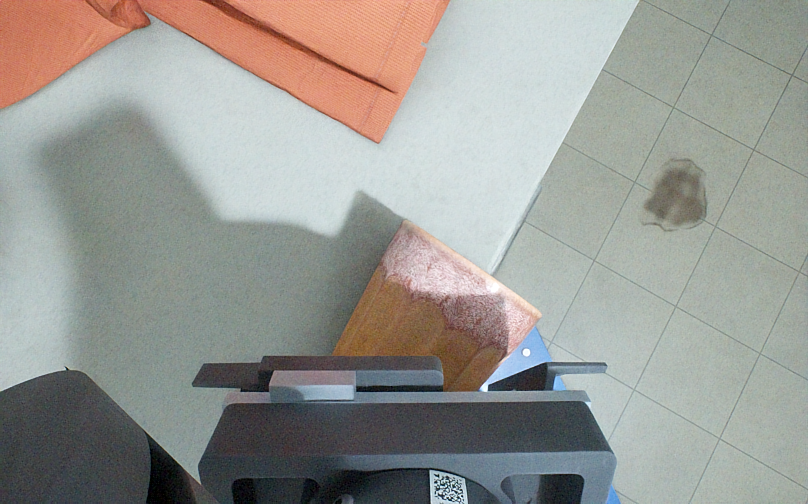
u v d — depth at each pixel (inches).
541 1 11.66
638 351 45.67
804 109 48.47
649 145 48.15
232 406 4.90
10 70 11.35
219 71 11.51
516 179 11.12
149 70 11.53
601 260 46.77
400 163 11.19
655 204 47.38
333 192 11.12
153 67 11.54
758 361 45.46
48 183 11.20
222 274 10.91
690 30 49.62
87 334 10.77
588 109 48.66
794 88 48.75
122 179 11.20
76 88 11.49
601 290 46.41
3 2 11.53
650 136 48.26
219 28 11.46
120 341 10.74
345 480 4.46
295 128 11.32
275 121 11.34
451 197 11.08
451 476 4.41
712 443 44.58
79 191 11.18
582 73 11.43
